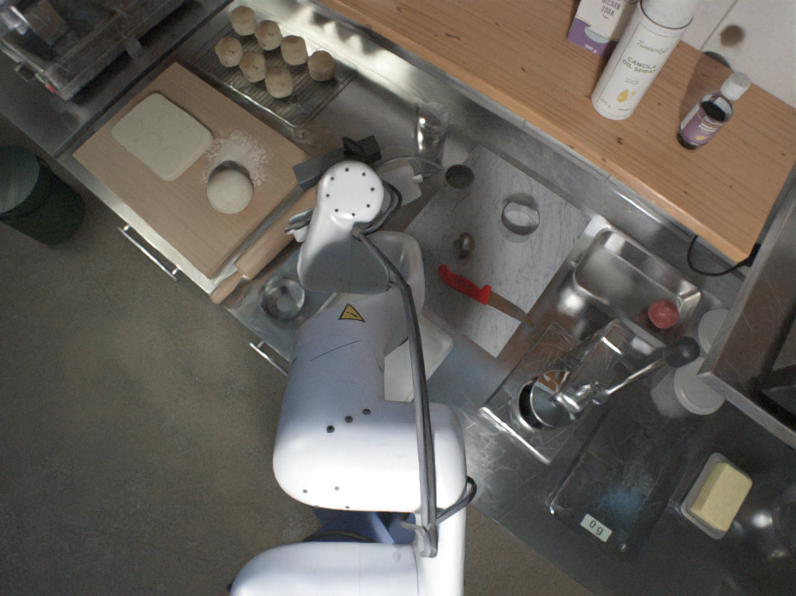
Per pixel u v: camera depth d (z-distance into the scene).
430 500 0.316
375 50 1.099
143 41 1.205
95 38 1.080
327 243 0.523
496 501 0.889
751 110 0.609
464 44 0.627
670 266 0.965
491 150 1.111
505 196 1.075
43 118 1.129
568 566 0.854
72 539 1.643
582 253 1.040
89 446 1.745
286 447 0.326
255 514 1.694
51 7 1.004
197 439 1.767
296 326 0.982
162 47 1.198
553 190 1.083
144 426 1.775
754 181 0.575
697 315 1.003
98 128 1.121
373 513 0.850
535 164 1.077
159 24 1.223
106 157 1.075
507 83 0.609
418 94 1.141
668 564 0.855
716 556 0.859
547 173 1.075
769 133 0.598
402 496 0.327
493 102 1.031
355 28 1.092
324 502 0.328
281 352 0.966
